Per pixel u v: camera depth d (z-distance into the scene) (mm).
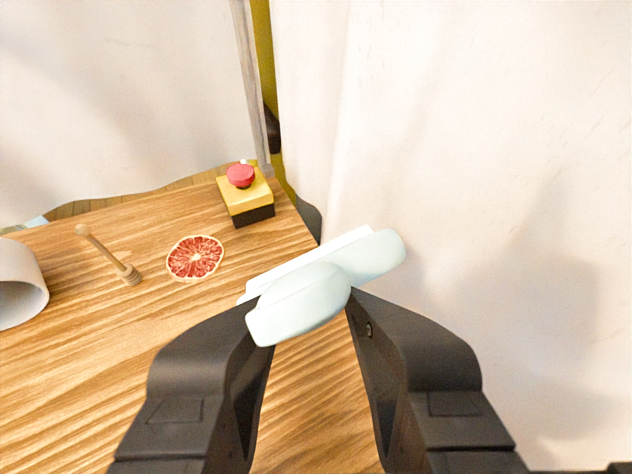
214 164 498
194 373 66
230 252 389
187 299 343
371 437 264
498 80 122
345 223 317
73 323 320
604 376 119
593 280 106
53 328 316
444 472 52
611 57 96
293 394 283
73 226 407
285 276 83
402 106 191
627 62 92
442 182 171
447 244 199
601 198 101
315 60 277
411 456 64
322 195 404
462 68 131
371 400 99
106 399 275
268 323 61
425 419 61
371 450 258
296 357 305
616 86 95
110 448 252
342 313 339
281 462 250
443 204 182
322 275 78
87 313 328
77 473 241
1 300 325
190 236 398
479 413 62
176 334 316
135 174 427
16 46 281
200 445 56
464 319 185
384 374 102
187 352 69
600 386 123
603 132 100
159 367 66
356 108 209
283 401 279
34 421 263
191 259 374
